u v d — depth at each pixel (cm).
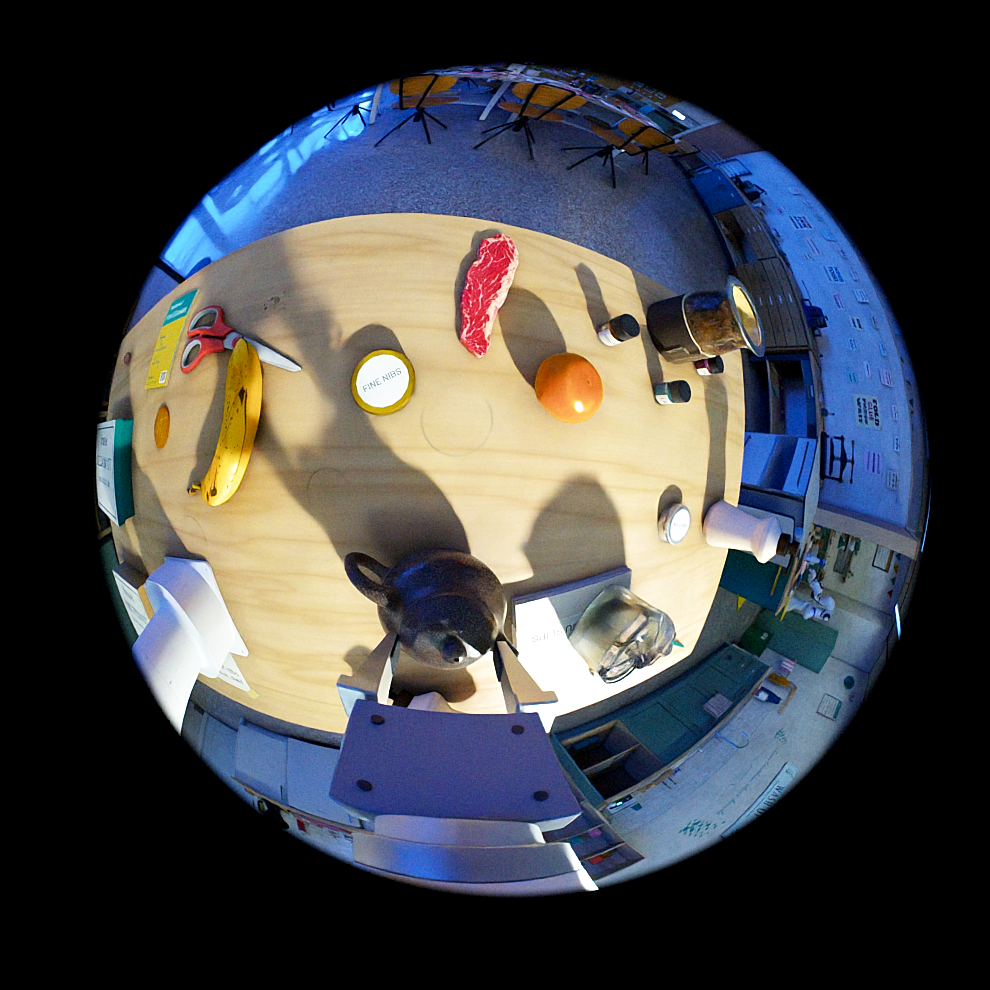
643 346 29.4
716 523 35.0
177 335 9.1
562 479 28.1
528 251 23.3
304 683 21.3
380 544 23.3
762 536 27.0
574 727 169.0
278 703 19.6
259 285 14.4
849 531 74.9
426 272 20.7
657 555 34.9
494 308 22.5
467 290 21.4
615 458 29.9
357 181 64.4
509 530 27.1
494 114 63.5
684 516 33.1
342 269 17.8
